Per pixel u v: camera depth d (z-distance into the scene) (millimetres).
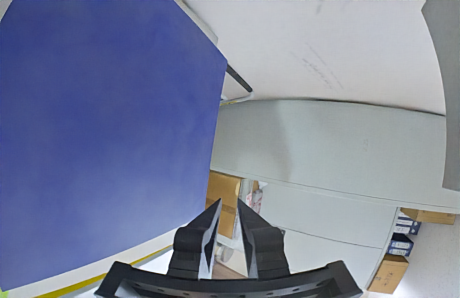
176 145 190
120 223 122
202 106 227
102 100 97
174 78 167
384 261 708
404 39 161
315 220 1065
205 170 259
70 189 79
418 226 662
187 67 182
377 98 435
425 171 345
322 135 589
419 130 366
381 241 765
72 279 97
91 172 96
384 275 677
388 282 641
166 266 314
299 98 658
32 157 52
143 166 147
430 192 323
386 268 684
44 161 60
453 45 55
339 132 552
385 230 764
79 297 121
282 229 1194
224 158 831
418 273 506
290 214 1175
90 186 95
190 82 194
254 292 56
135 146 136
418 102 332
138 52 116
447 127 86
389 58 230
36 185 55
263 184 1189
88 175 93
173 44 152
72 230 77
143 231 149
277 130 692
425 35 123
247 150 764
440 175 303
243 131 782
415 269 554
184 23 157
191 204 233
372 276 739
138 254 197
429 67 180
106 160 108
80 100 80
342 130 546
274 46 334
